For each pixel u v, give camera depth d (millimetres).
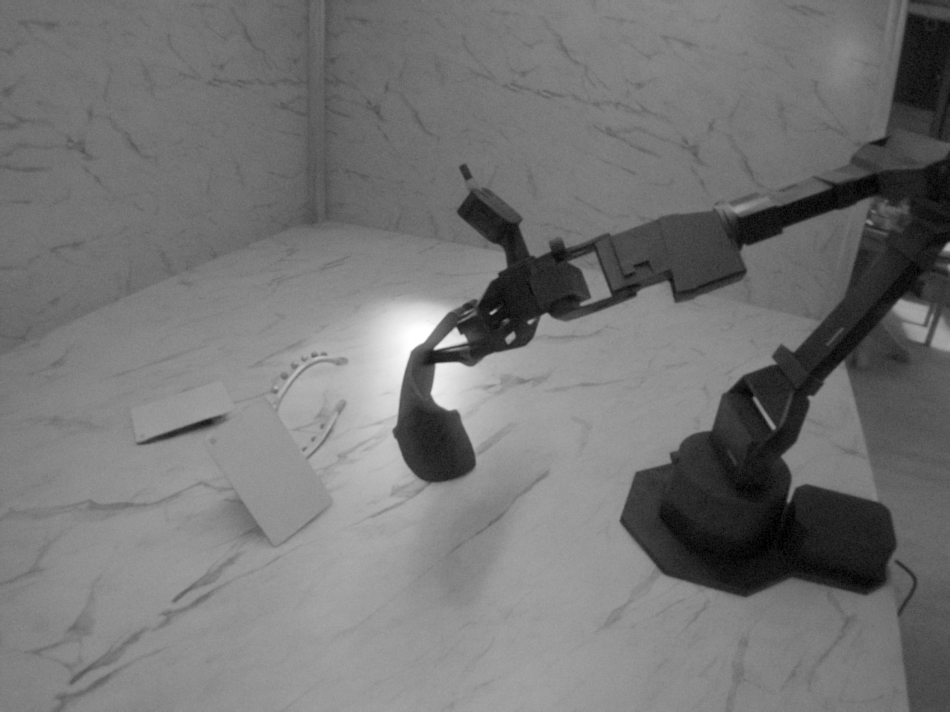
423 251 1420
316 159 1512
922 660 1336
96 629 473
